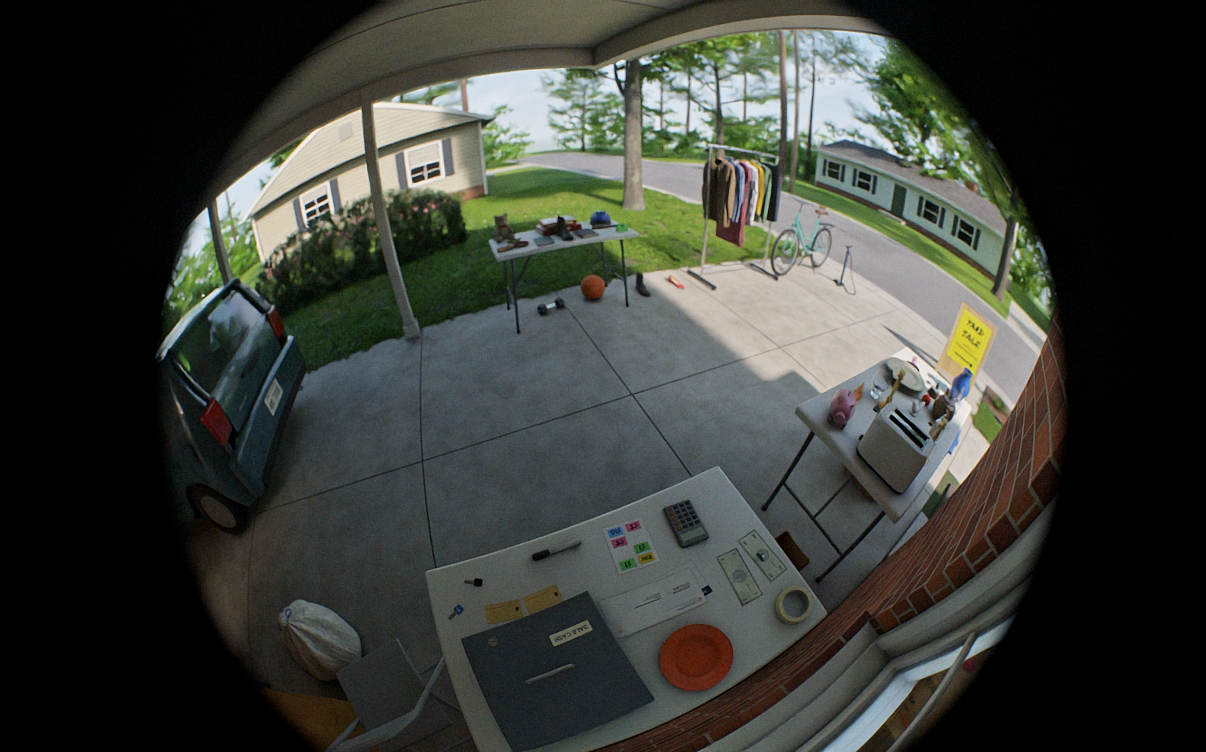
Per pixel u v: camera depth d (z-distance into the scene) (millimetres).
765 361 2692
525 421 2246
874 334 3110
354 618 1184
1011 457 368
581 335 2980
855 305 3618
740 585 763
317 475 1839
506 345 2903
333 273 4221
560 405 2351
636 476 1924
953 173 10014
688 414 2269
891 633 479
